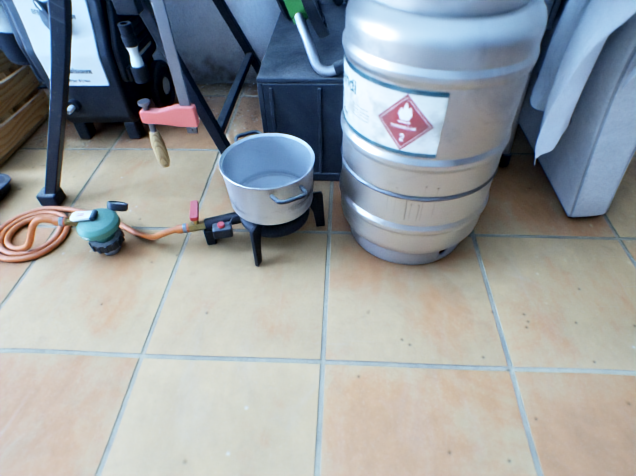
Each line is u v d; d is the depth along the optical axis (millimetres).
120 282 841
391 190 707
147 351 732
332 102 912
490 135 633
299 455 610
